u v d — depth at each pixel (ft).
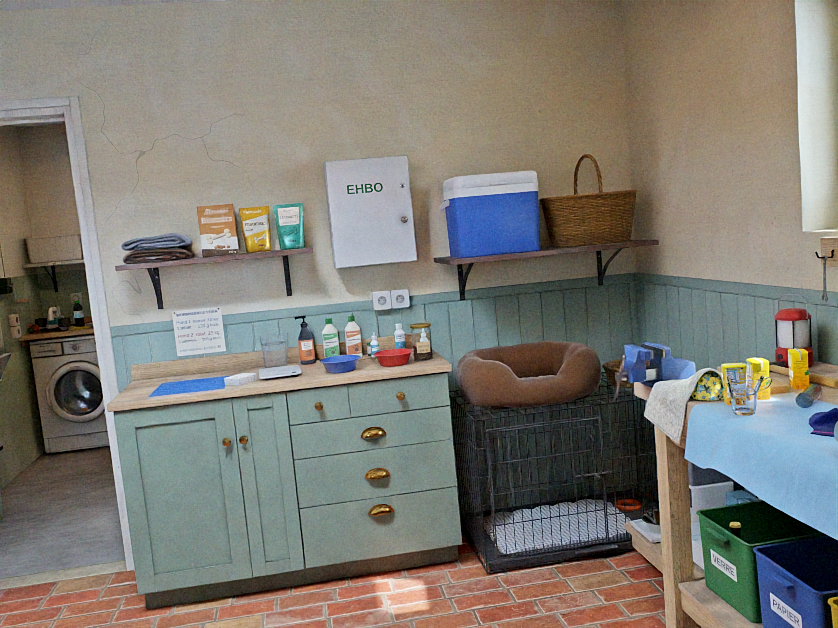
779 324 7.954
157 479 9.847
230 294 11.342
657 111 11.068
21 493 15.819
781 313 7.900
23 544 12.940
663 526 8.015
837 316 7.781
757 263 9.084
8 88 10.607
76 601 10.618
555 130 11.879
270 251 10.646
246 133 11.157
